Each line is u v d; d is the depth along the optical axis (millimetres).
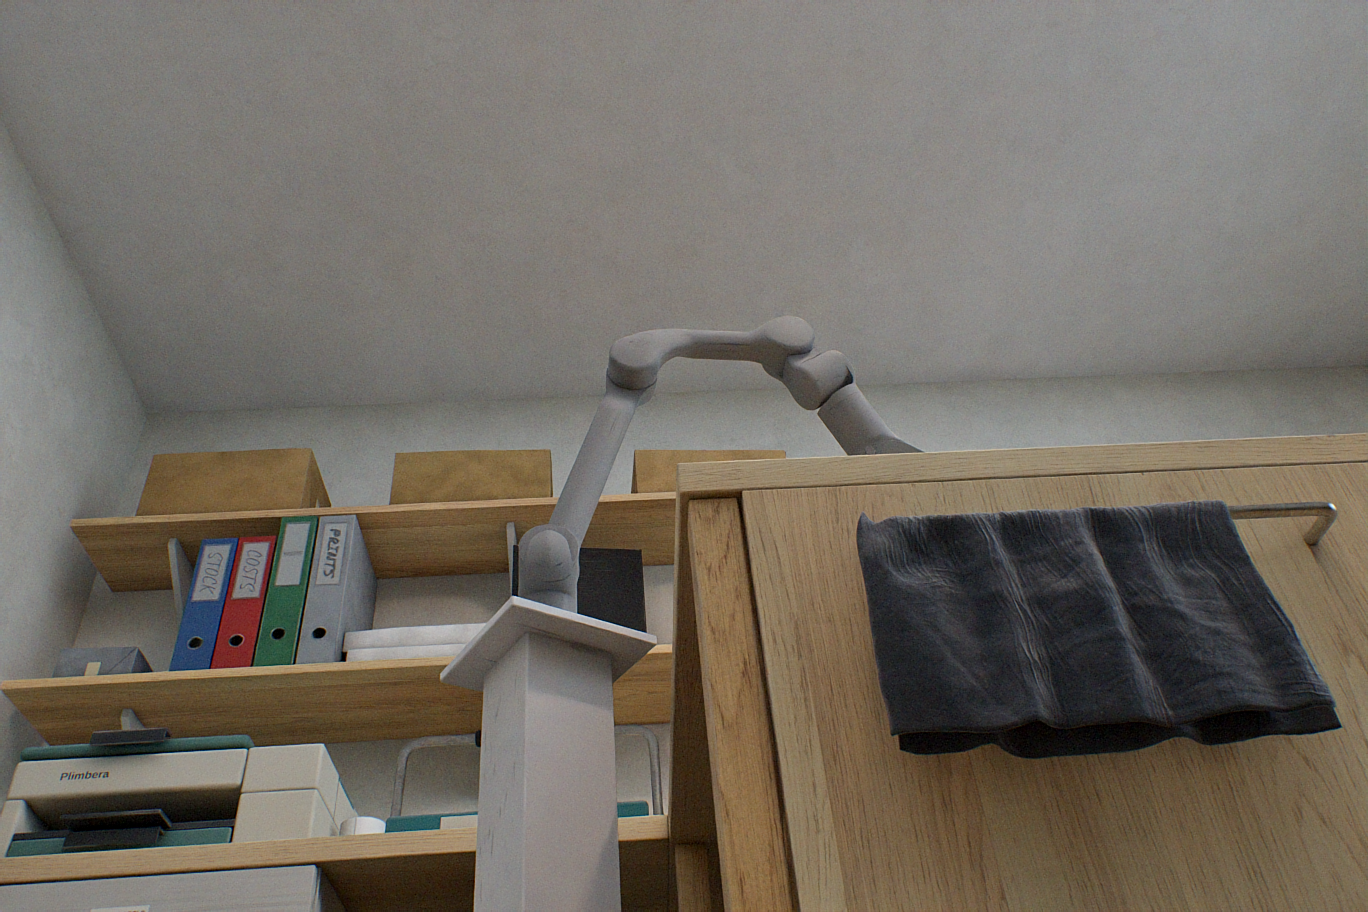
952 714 797
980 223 2750
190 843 1647
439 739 2051
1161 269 2910
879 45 2369
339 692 2251
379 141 2450
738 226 2700
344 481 2882
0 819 1666
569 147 2498
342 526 2426
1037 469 1024
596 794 1084
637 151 2520
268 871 1536
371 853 1555
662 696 2365
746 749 847
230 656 2209
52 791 1696
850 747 841
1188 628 843
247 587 2314
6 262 2336
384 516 2508
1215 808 817
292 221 2590
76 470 2602
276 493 2548
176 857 1545
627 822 1593
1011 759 838
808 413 3075
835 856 787
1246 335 3120
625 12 2271
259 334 2841
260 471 2588
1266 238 2858
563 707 1122
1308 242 2879
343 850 1557
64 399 2559
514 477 2600
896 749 841
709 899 1543
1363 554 970
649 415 3057
